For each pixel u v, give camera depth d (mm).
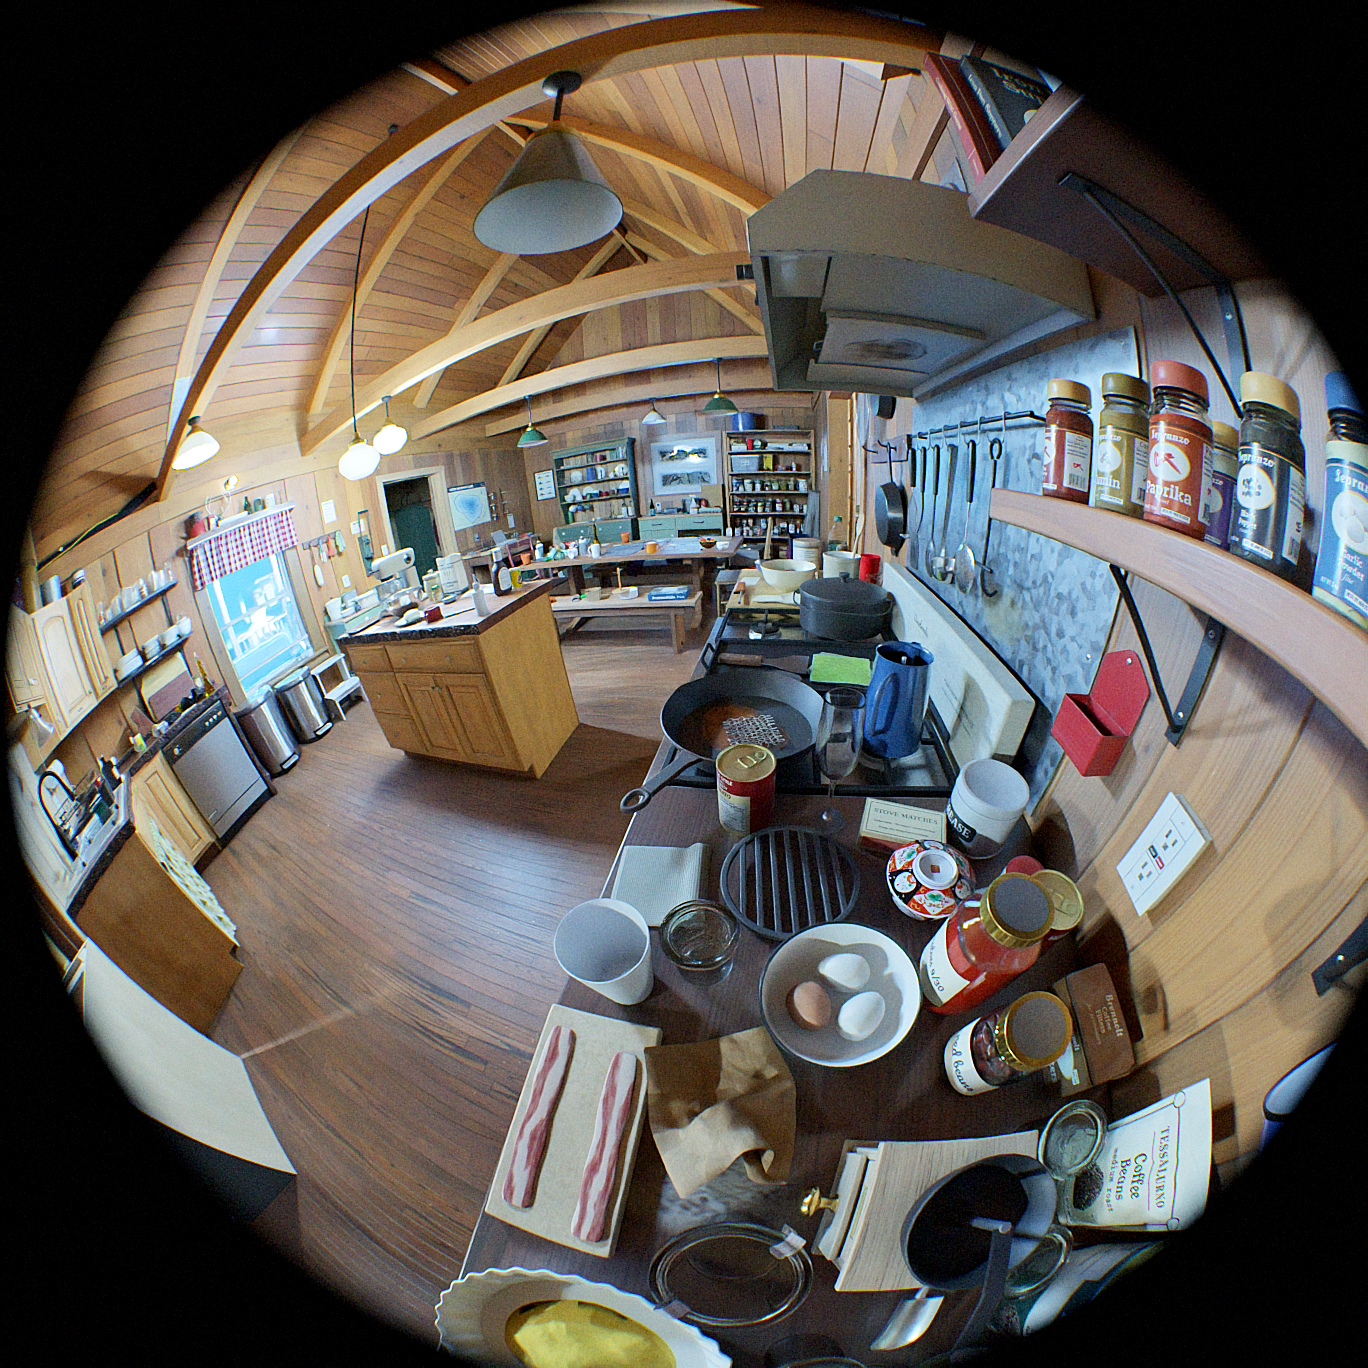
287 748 2036
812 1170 184
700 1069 286
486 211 259
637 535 5715
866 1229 83
